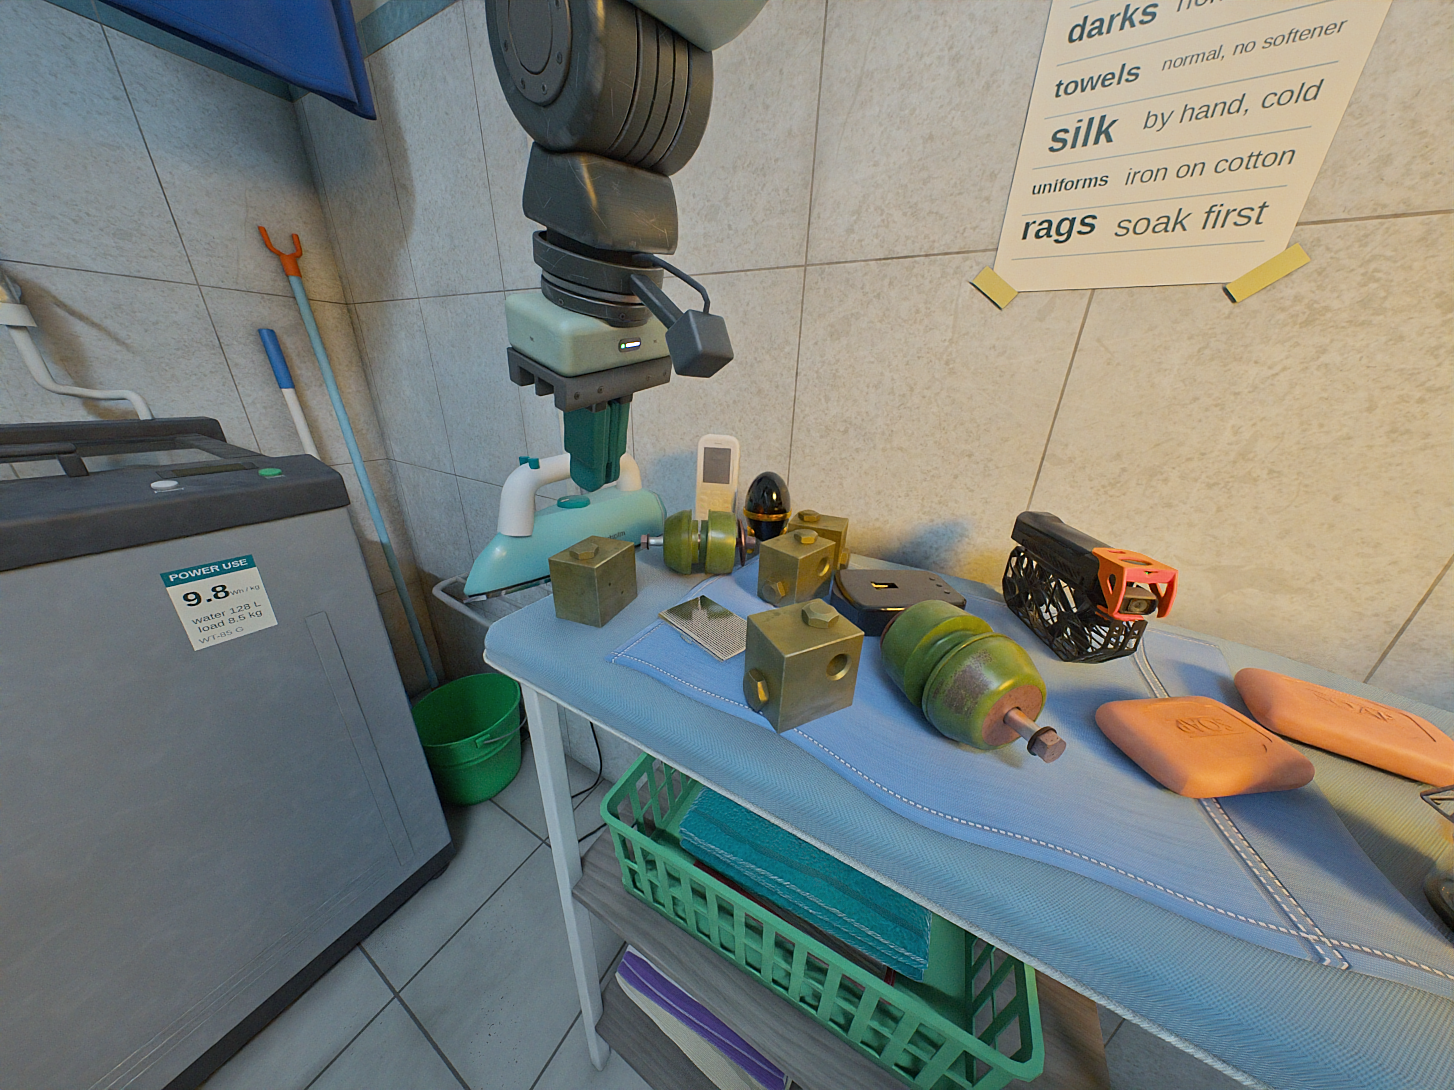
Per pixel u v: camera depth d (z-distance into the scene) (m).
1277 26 0.313
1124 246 0.384
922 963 0.377
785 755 0.263
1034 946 0.191
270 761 0.618
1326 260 0.334
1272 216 0.339
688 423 0.671
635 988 0.615
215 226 0.863
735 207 0.538
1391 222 0.315
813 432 0.577
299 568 0.603
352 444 1.069
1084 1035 0.406
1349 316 0.337
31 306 0.716
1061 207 0.396
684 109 0.191
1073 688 0.330
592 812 1.057
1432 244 0.310
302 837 0.672
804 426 0.581
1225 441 0.391
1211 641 0.404
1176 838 0.220
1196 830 0.225
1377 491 0.356
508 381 0.850
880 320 0.497
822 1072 0.378
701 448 0.561
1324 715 0.276
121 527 0.464
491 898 0.878
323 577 0.629
